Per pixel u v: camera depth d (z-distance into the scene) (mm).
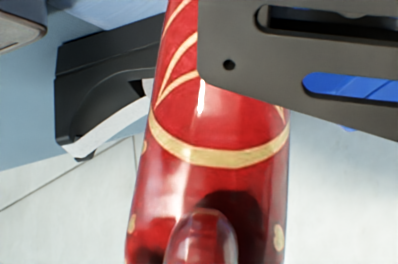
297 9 194
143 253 209
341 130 577
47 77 560
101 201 735
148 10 503
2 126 611
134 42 501
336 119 186
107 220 722
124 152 732
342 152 571
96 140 515
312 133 594
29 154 656
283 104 186
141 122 632
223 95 216
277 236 212
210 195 210
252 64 181
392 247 524
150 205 213
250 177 215
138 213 215
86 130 516
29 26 437
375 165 550
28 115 602
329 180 572
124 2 493
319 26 189
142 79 509
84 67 507
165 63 222
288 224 586
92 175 754
